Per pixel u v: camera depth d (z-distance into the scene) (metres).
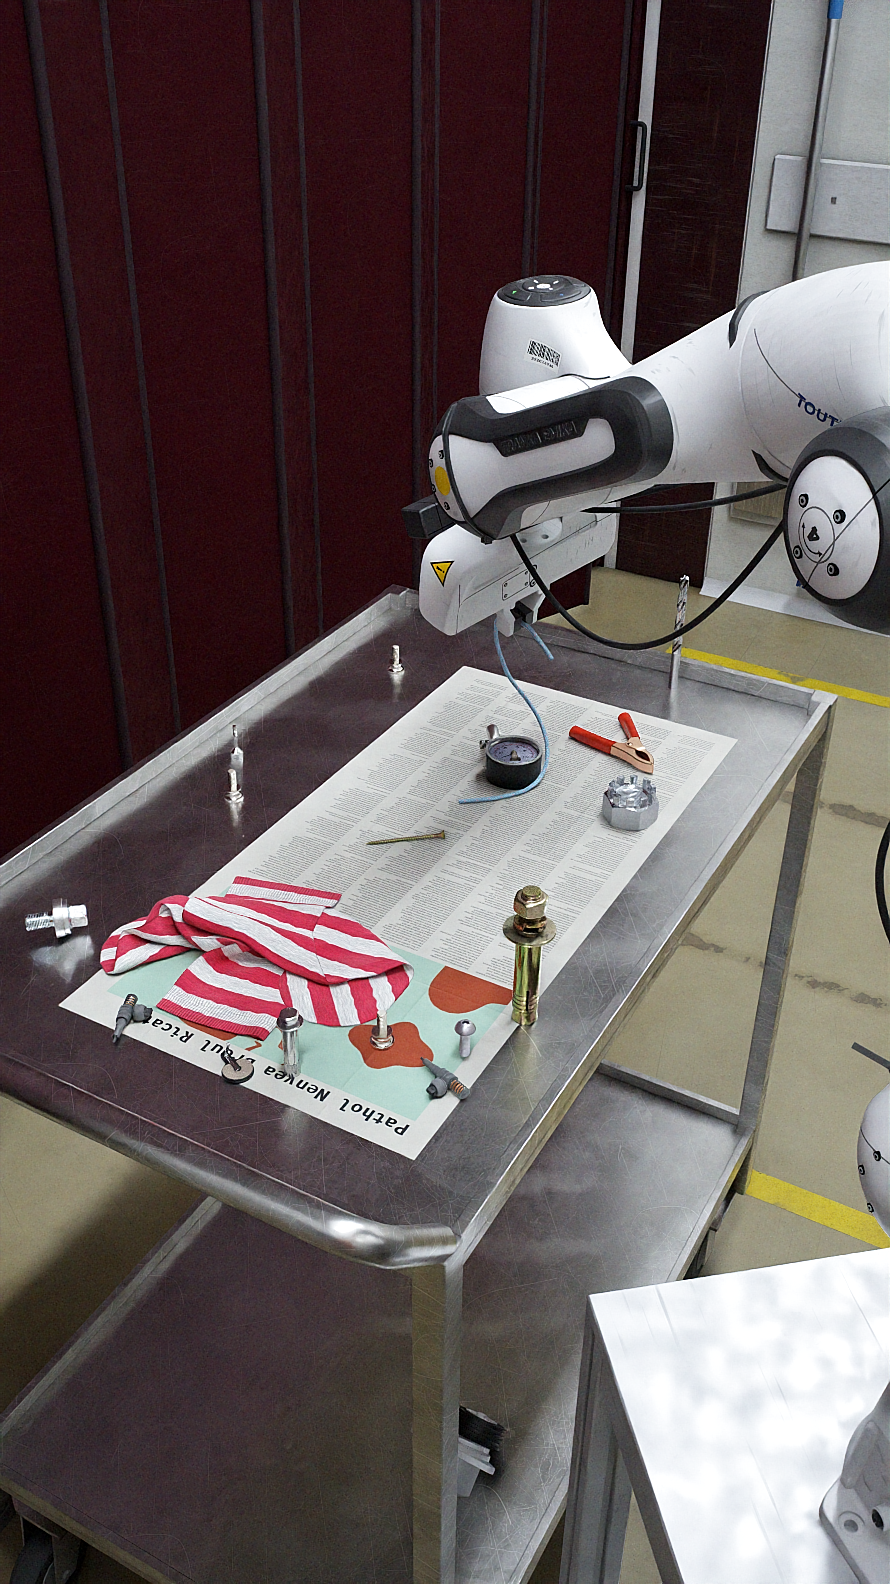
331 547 2.685
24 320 1.795
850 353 0.726
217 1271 1.659
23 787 2.093
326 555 2.686
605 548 1.276
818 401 0.752
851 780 3.035
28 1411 1.506
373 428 2.627
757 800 1.338
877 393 0.725
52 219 1.761
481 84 2.648
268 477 2.329
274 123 2.121
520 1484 1.445
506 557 1.168
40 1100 0.895
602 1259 1.681
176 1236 1.685
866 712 3.284
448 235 2.748
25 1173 2.092
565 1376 1.549
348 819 1.338
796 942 2.571
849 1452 0.942
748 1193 2.079
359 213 2.413
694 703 1.535
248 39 1.991
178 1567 1.370
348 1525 1.407
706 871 1.242
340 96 2.298
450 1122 1.016
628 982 1.116
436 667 1.596
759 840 2.841
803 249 3.250
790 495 0.705
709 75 3.221
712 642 3.573
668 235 3.435
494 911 1.222
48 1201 2.049
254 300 2.173
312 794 1.373
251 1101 1.030
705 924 2.611
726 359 0.808
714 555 3.778
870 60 3.055
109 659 2.089
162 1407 1.512
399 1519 1.412
